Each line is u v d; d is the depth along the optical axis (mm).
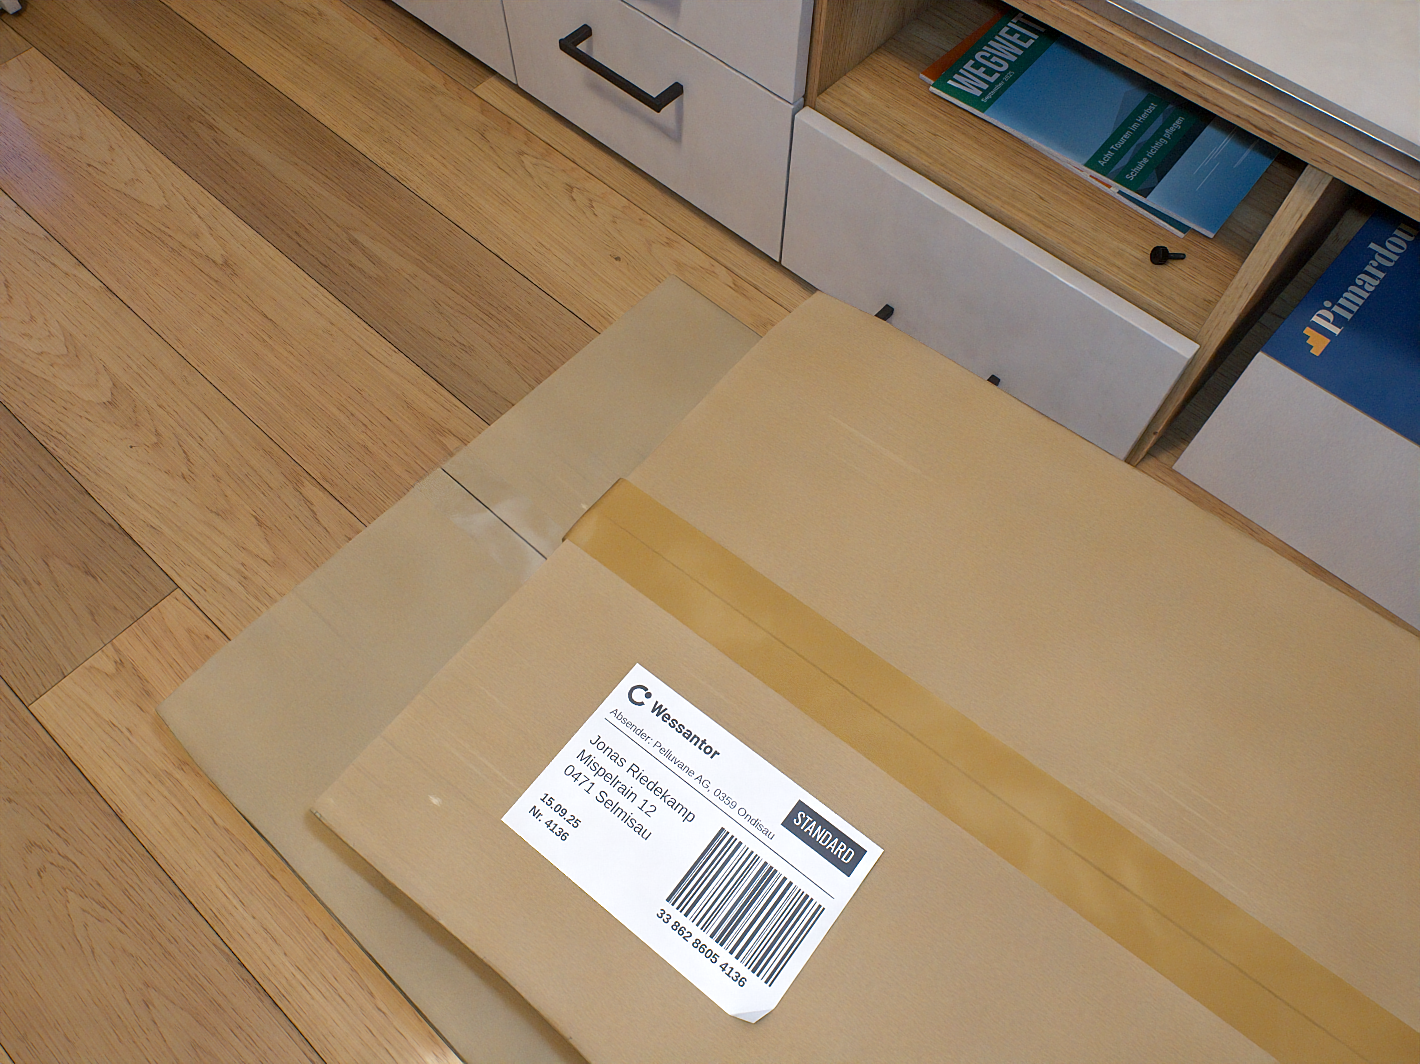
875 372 623
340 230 1213
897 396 615
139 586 1004
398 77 1331
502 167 1260
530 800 505
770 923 479
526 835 497
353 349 1134
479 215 1224
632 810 503
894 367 625
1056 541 571
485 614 700
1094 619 550
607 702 527
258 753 656
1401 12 696
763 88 971
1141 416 917
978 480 588
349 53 1352
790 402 614
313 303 1163
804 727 522
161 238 1206
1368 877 490
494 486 746
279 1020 830
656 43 1031
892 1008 464
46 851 889
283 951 854
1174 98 949
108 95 1315
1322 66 671
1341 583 946
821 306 648
